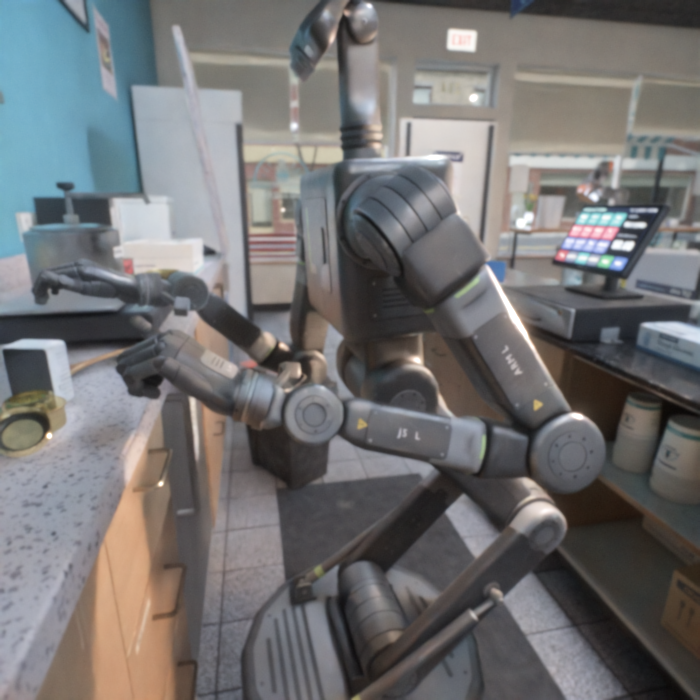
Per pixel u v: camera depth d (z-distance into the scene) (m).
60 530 0.382
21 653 0.278
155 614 0.679
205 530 1.366
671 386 1.039
